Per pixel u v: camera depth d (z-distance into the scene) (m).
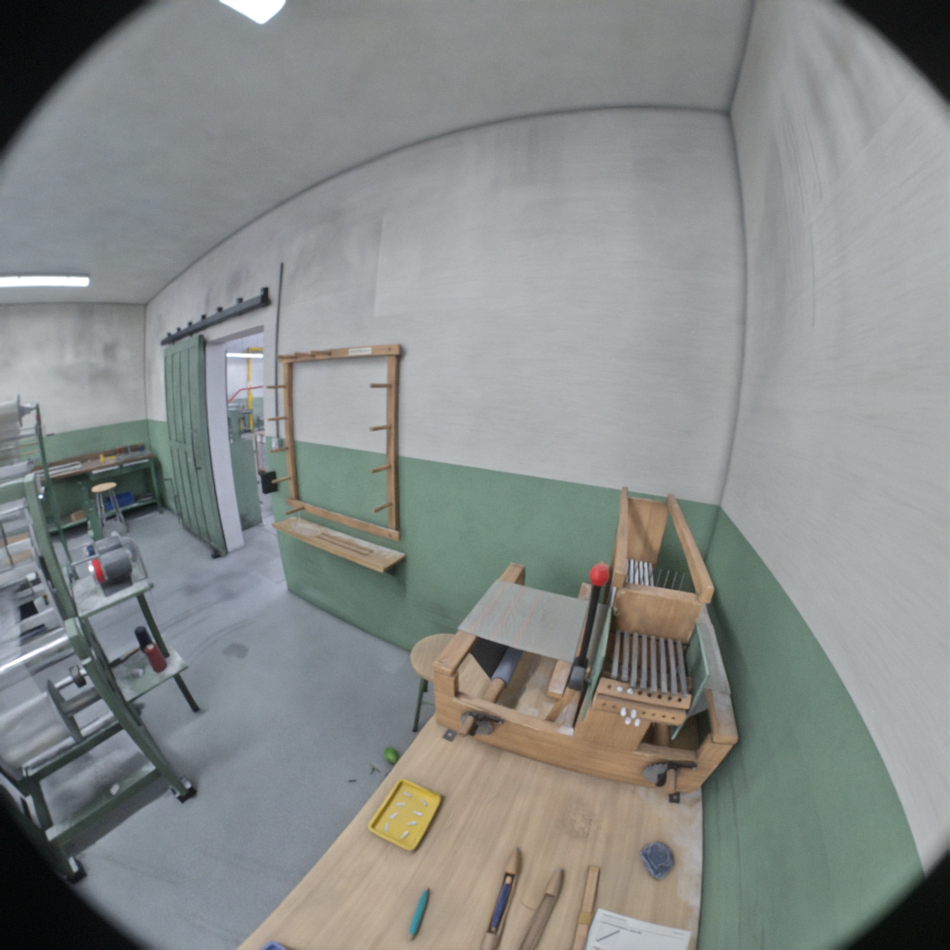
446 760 0.695
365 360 1.616
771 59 0.301
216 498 2.666
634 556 1.072
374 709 1.504
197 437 2.444
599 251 1.106
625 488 1.043
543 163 1.077
